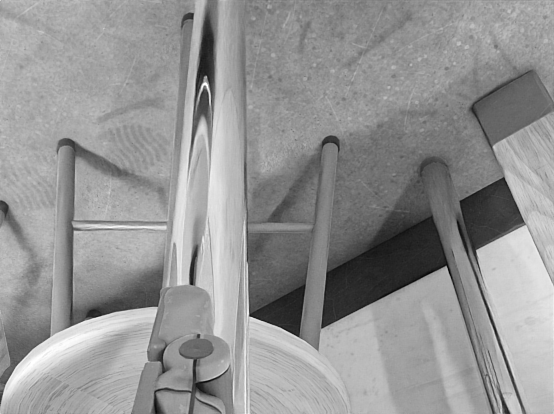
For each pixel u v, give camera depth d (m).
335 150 0.988
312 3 0.881
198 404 0.157
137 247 1.118
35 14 0.871
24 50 0.900
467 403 0.884
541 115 0.899
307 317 0.765
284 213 1.091
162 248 1.123
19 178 1.023
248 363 0.323
